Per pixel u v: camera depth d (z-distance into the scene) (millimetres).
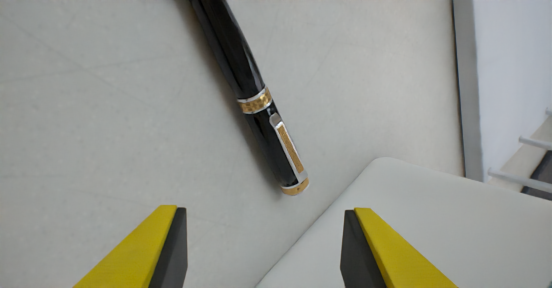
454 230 237
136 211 197
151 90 190
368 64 281
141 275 69
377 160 300
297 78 244
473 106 356
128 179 192
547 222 221
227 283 240
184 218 91
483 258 218
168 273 76
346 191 288
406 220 253
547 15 401
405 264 74
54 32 162
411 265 74
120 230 194
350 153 288
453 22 336
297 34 238
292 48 237
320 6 244
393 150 319
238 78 202
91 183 182
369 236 83
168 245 80
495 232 228
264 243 253
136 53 183
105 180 185
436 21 321
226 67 199
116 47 177
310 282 242
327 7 248
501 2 341
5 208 163
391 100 305
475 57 335
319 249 257
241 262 244
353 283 86
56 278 180
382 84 295
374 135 301
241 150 228
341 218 270
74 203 179
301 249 261
